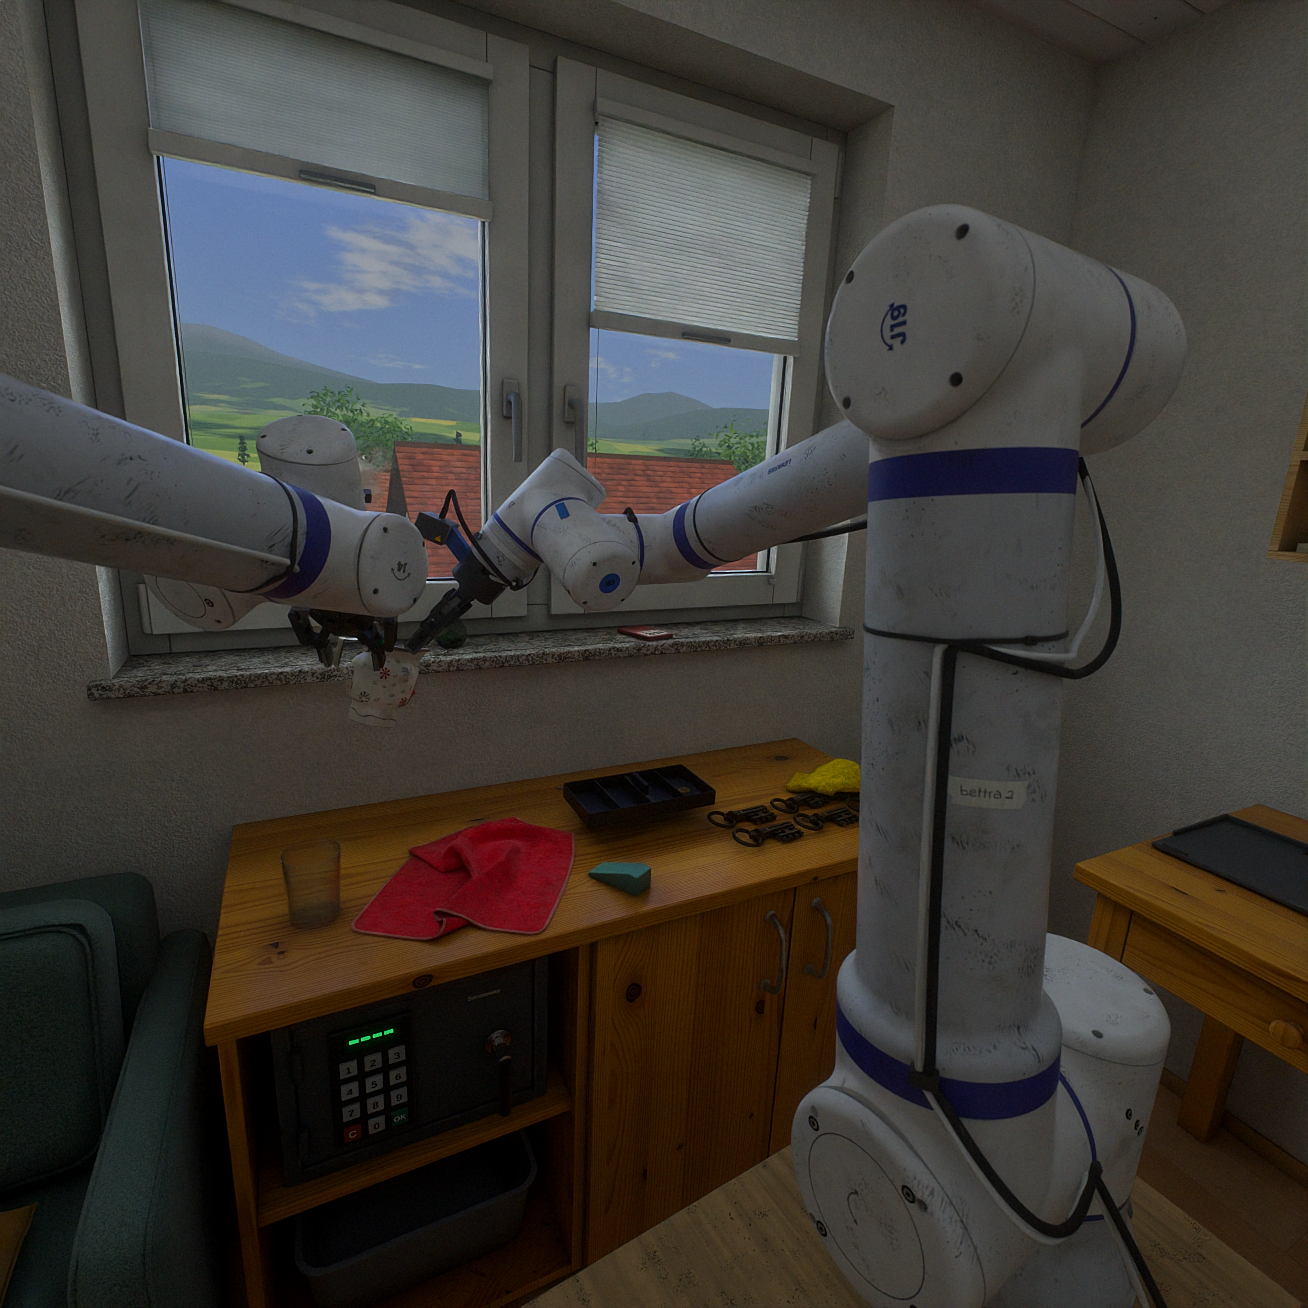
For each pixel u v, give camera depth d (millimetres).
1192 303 1493
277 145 1077
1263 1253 1284
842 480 696
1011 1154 472
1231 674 1475
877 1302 505
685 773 1319
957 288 395
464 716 1306
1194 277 1487
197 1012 984
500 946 897
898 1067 484
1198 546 1513
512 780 1379
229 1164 1141
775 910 1133
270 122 1065
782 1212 701
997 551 427
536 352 1346
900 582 460
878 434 454
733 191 1418
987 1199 472
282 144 1076
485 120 1192
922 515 443
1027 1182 481
